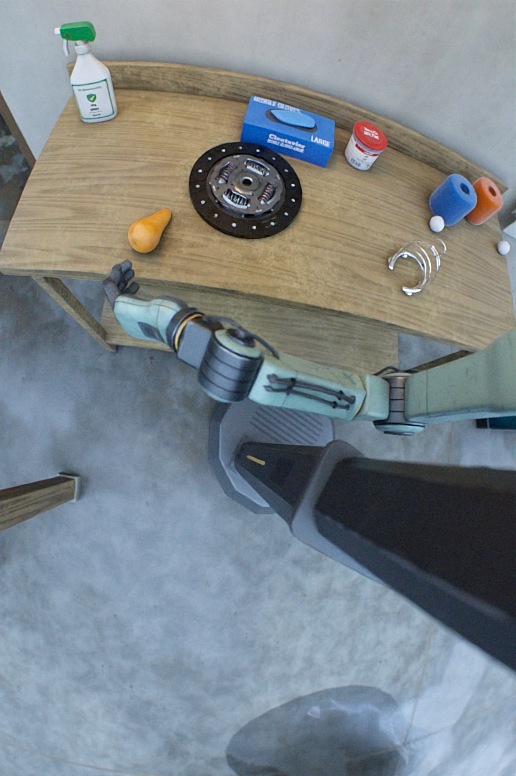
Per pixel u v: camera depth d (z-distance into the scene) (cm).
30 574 118.5
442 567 14.3
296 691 134.6
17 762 94.7
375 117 69.6
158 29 51.4
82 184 59.5
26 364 131.0
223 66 62.7
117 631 123.4
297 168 70.4
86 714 111.8
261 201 64.4
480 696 154.3
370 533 22.2
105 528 129.7
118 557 129.0
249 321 134.0
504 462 177.8
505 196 86.1
